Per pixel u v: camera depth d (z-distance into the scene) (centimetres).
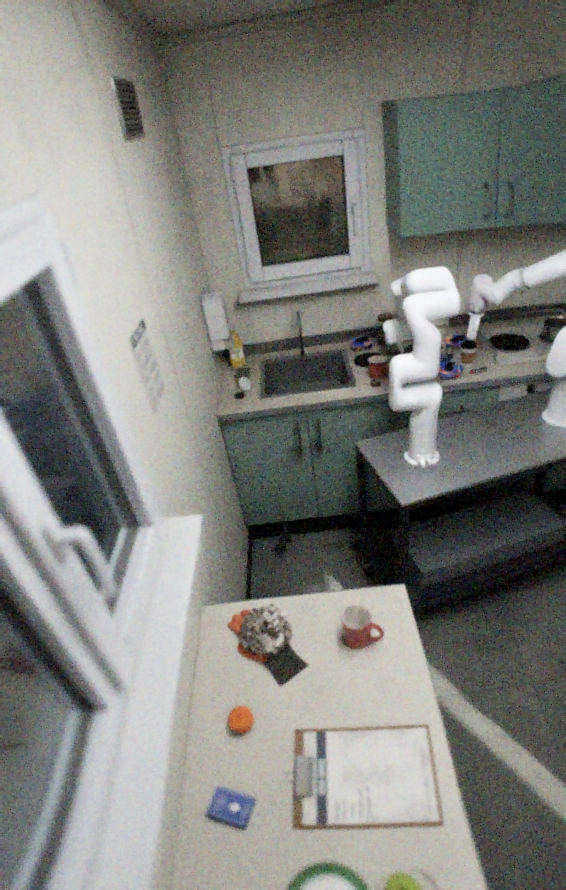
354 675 127.0
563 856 145.3
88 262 96.5
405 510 167.2
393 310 250.4
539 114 174.7
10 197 68.3
